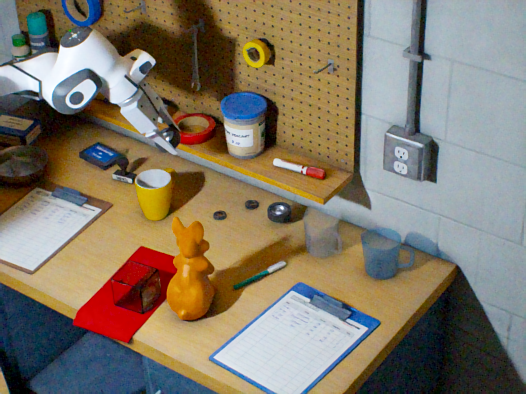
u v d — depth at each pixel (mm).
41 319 2901
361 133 2594
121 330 2452
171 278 2596
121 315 2496
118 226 2769
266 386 2304
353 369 2343
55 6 2982
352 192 2708
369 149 2604
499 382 2739
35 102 3267
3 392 2574
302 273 2603
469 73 2331
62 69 2284
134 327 2459
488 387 2770
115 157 2991
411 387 2675
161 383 2477
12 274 2627
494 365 2719
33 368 2941
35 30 2940
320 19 2465
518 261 2509
